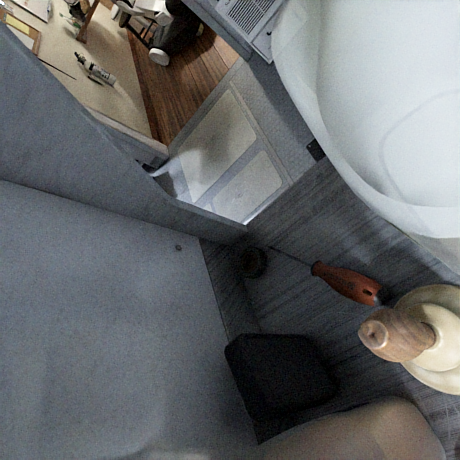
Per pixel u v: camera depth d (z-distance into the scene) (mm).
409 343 138
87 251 269
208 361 284
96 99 2529
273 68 1933
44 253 241
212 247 405
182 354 270
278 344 275
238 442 253
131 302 267
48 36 2640
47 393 186
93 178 280
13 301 205
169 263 331
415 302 242
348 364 287
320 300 323
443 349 194
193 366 270
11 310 201
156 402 228
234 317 347
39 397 182
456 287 241
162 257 330
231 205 1885
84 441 183
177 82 2855
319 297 324
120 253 293
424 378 236
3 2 2438
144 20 3390
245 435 262
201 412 247
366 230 307
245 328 348
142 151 2520
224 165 2035
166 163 2611
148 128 2843
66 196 287
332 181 349
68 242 262
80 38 2975
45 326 208
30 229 245
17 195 257
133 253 305
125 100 2879
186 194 2273
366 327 137
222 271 386
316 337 315
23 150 241
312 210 358
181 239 372
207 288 348
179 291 315
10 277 213
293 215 375
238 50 2078
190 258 361
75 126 237
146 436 208
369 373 272
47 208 269
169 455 211
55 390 190
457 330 194
